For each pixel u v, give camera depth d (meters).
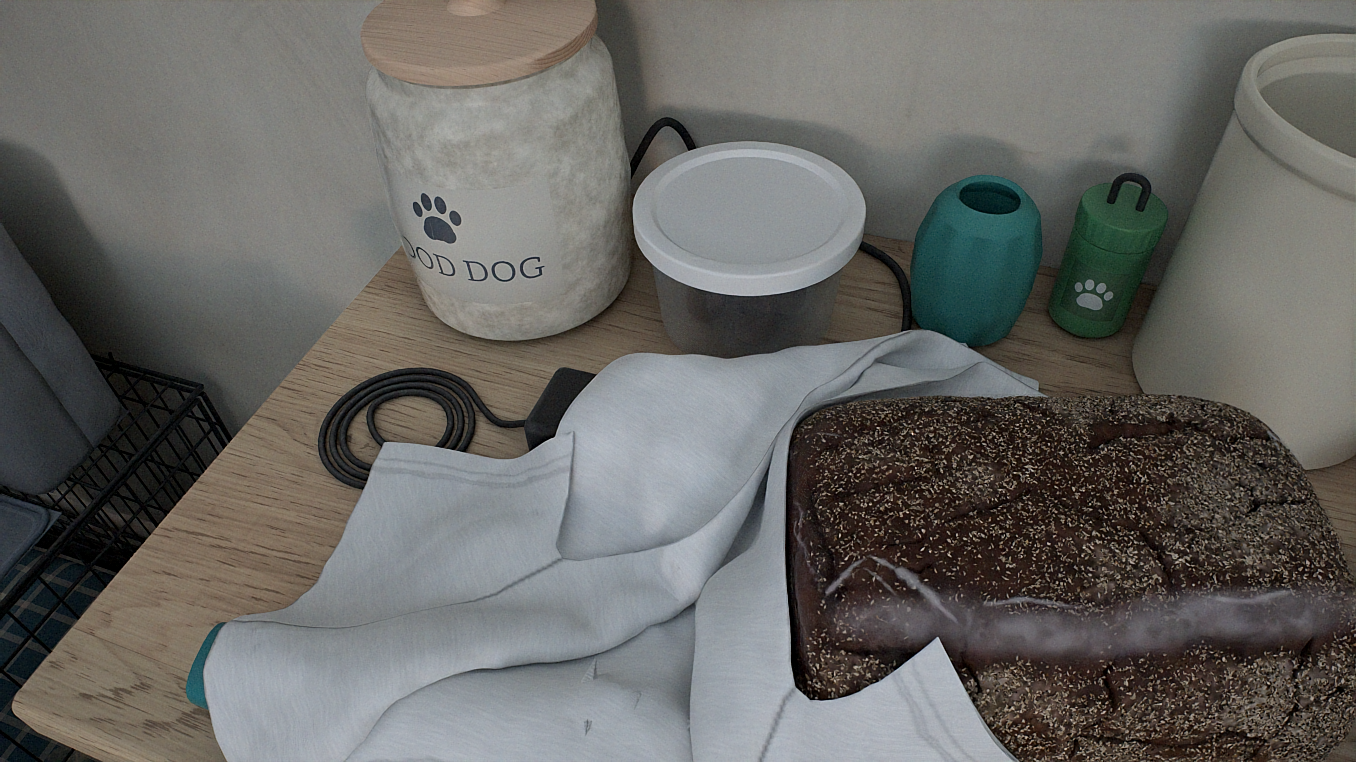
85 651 0.384
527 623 0.351
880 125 0.514
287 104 0.653
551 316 0.491
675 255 0.436
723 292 0.433
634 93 0.552
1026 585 0.287
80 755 1.163
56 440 0.825
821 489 0.320
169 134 0.718
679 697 0.339
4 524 0.818
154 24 0.641
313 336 0.850
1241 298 0.387
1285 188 0.351
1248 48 0.421
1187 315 0.419
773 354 0.431
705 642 0.328
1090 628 0.280
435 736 0.318
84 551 1.425
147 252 0.845
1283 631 0.280
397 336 0.516
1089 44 0.445
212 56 0.644
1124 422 0.332
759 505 0.402
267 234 0.766
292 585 0.405
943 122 0.500
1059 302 0.488
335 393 0.486
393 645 0.329
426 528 0.417
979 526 0.300
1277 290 0.371
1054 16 0.442
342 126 0.651
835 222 0.455
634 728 0.319
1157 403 0.341
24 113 0.761
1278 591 0.282
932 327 0.486
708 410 0.397
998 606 0.284
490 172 0.422
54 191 0.827
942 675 0.277
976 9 0.452
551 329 0.498
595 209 0.461
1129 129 0.468
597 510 0.409
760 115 0.535
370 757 0.321
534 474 0.421
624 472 0.402
